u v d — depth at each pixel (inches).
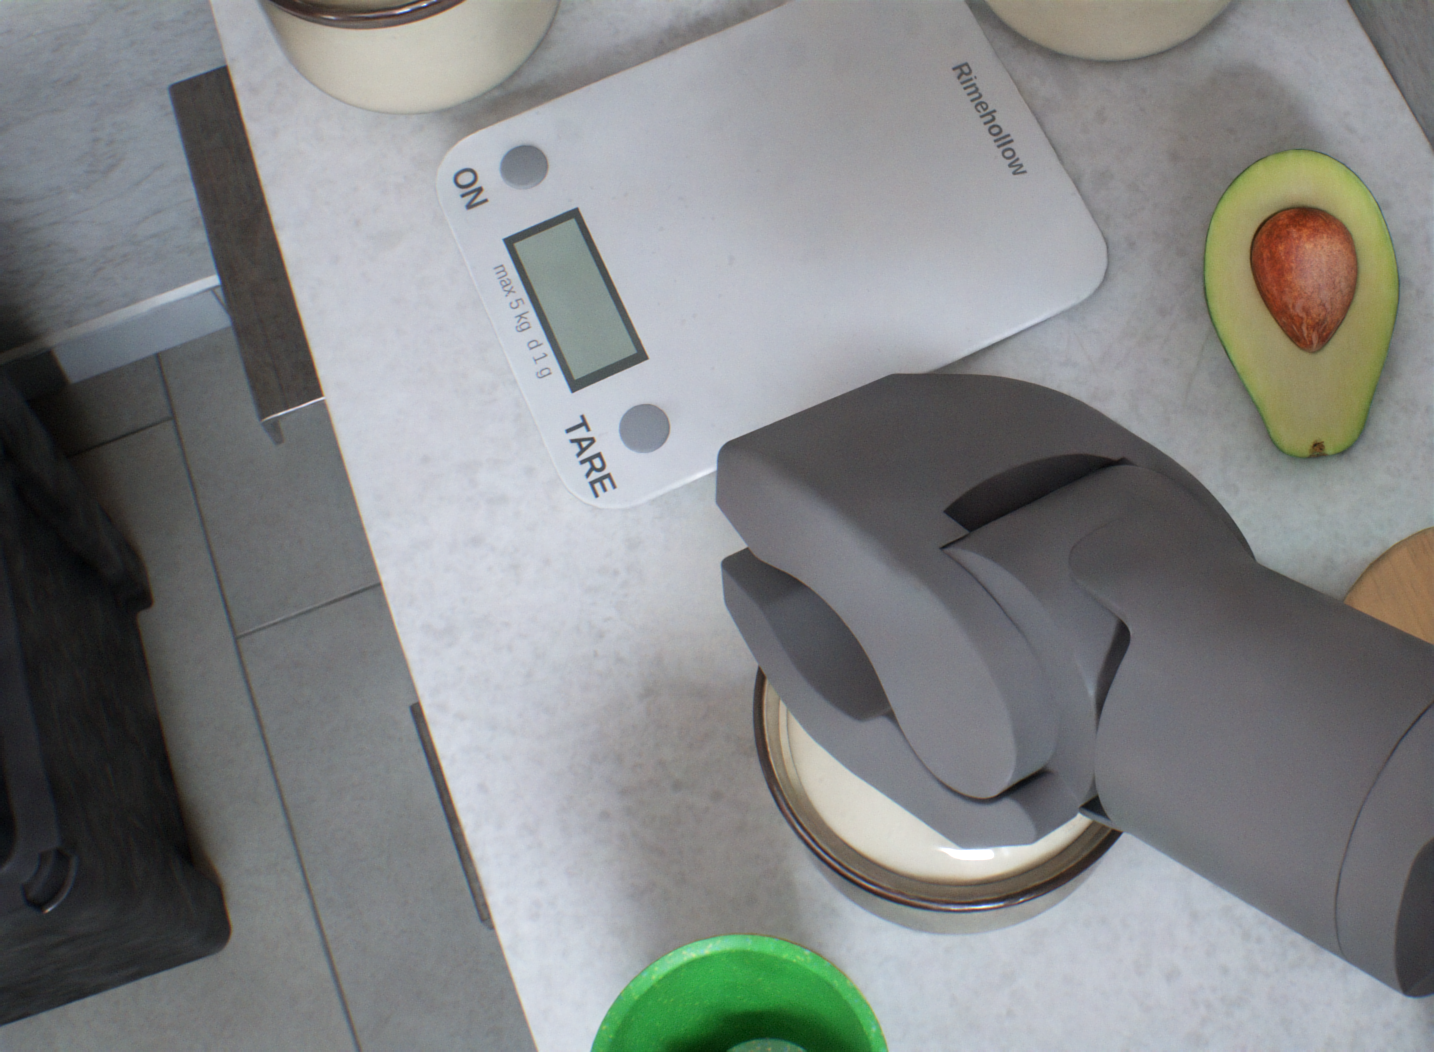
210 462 63.62
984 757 17.40
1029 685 17.15
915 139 30.58
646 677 27.63
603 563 28.27
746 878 26.58
